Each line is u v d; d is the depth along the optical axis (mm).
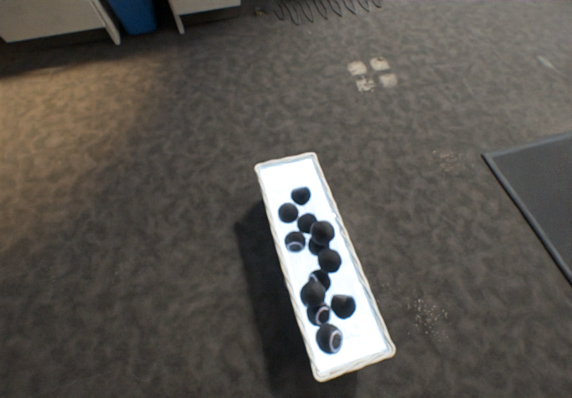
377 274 856
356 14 1408
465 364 756
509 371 750
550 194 976
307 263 852
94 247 879
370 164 1026
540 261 880
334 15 1402
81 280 836
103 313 798
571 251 889
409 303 821
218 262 865
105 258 865
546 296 835
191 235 901
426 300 825
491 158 1037
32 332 775
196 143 1056
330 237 753
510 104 1162
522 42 1333
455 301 825
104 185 974
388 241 901
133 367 742
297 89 1182
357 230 916
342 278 814
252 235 903
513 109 1151
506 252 891
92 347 761
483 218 940
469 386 734
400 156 1043
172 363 747
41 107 1120
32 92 1154
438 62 1265
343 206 952
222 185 980
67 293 820
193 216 929
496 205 962
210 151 1041
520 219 941
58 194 956
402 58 1274
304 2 1446
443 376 743
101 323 787
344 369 604
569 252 887
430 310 813
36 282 832
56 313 796
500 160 1034
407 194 975
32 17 1083
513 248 897
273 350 764
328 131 1089
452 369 751
